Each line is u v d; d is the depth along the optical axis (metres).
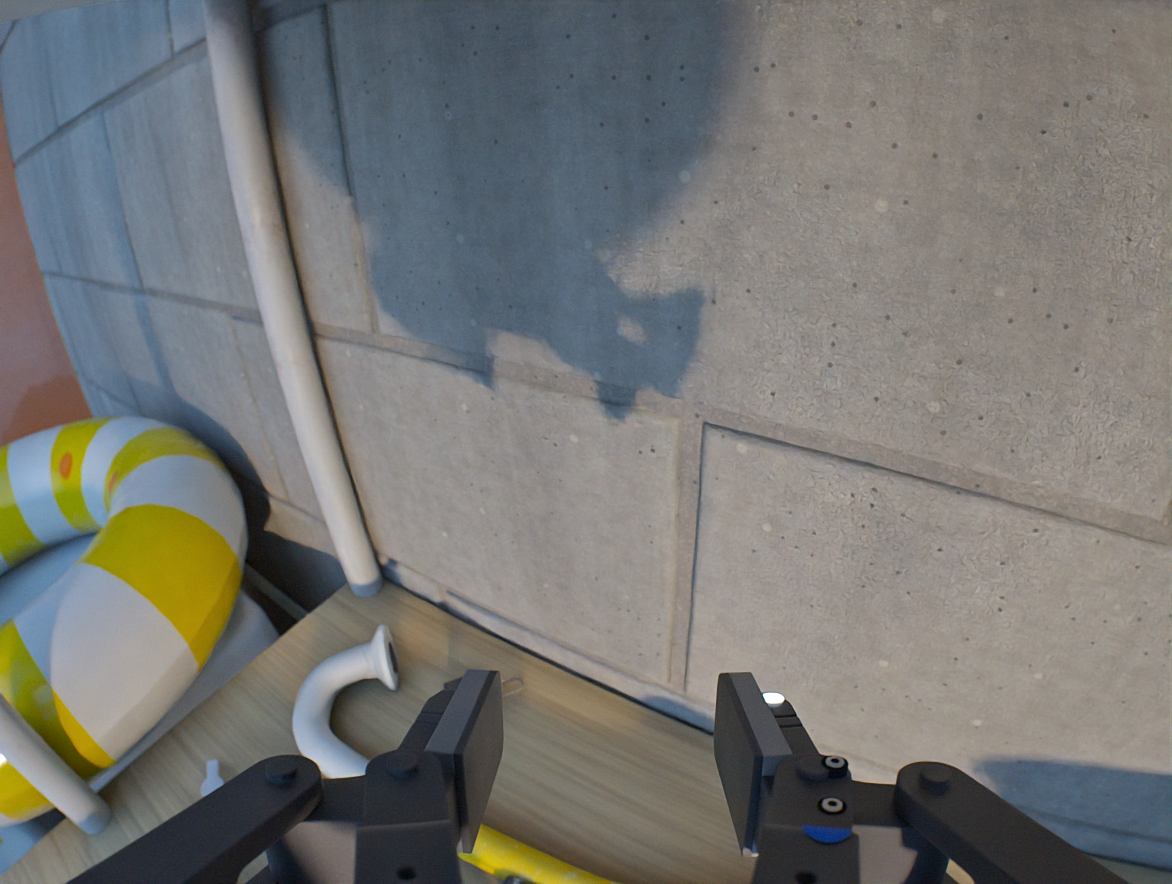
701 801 0.321
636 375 0.268
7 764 0.241
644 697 0.385
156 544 0.381
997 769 0.260
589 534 0.334
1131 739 0.209
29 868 0.236
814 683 0.299
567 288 0.264
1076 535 0.192
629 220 0.234
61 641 0.294
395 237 0.304
